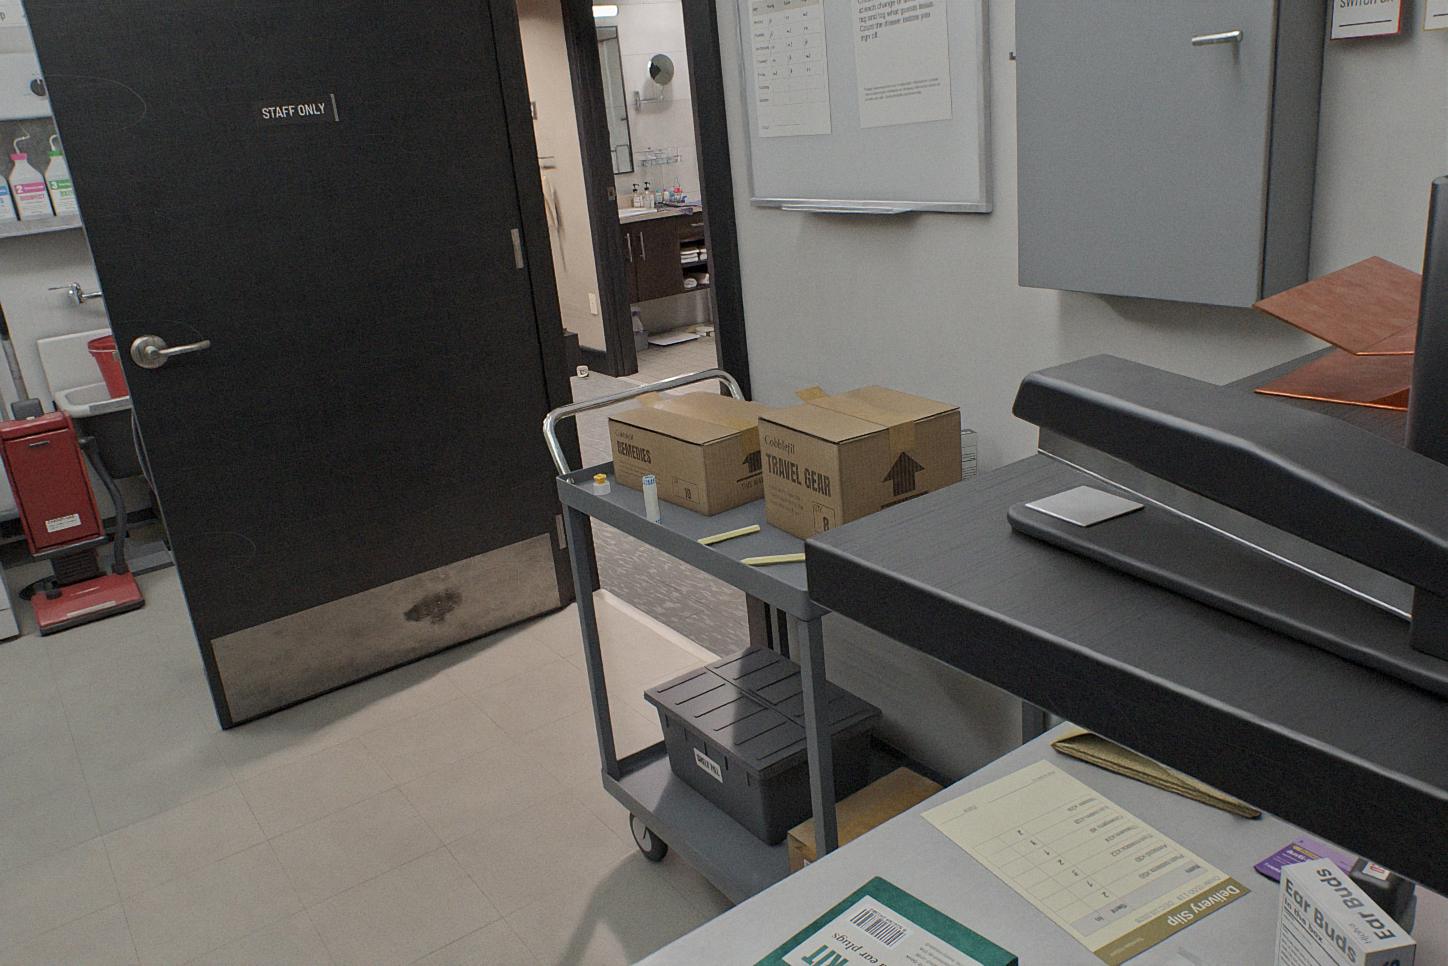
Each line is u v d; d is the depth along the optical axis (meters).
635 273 7.063
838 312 2.150
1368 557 0.240
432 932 2.221
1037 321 1.762
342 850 2.504
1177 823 0.919
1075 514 0.328
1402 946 0.615
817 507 1.746
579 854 2.410
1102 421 0.298
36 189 4.155
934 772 2.242
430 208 3.079
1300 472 0.251
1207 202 1.362
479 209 3.159
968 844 0.918
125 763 2.955
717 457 1.933
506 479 3.384
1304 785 0.227
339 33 2.851
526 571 3.489
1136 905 0.833
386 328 3.079
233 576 2.983
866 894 0.838
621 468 2.143
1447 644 0.233
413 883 2.371
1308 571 0.263
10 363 3.824
